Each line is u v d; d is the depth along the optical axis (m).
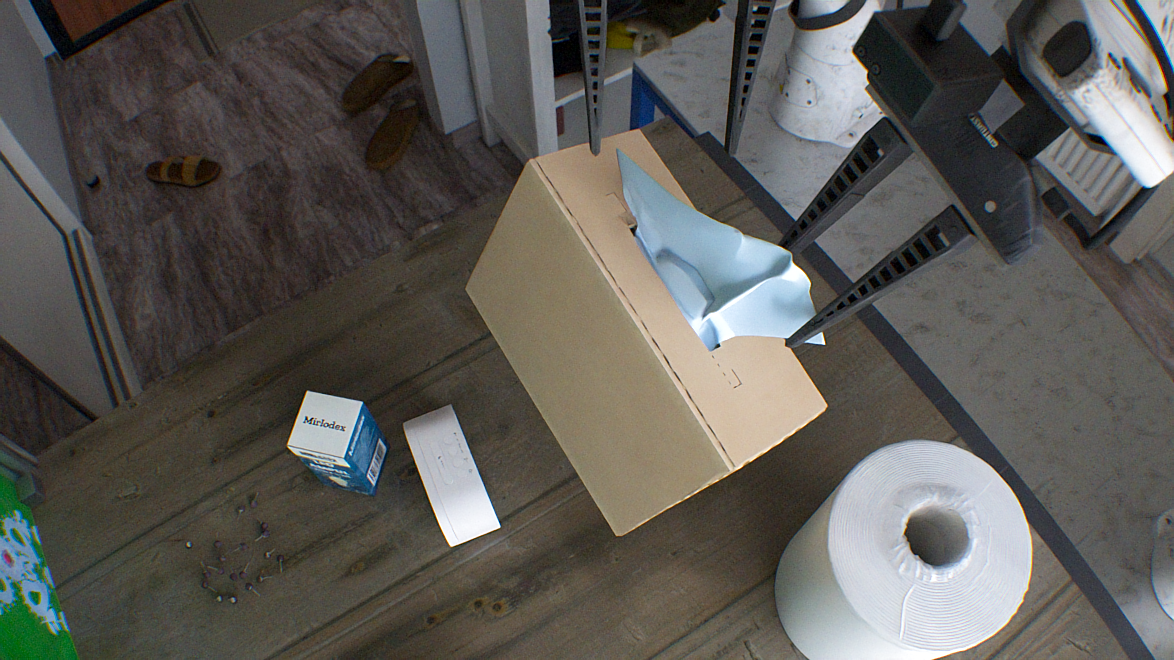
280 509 0.810
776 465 0.832
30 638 0.654
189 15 2.479
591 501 0.816
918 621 0.563
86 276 1.911
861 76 1.079
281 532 0.799
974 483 0.609
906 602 0.569
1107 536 0.888
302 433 0.724
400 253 0.950
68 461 0.830
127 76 2.361
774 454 0.837
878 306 1.030
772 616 0.763
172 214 2.085
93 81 2.363
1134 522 0.894
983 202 0.360
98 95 2.328
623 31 1.776
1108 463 0.930
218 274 1.991
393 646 0.750
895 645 0.565
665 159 1.013
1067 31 0.279
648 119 1.333
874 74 0.281
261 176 2.136
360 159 2.154
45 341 1.459
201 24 2.450
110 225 2.075
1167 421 0.955
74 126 2.268
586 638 0.755
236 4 2.489
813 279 0.933
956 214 0.374
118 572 0.775
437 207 2.075
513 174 2.122
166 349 1.894
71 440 0.842
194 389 0.871
